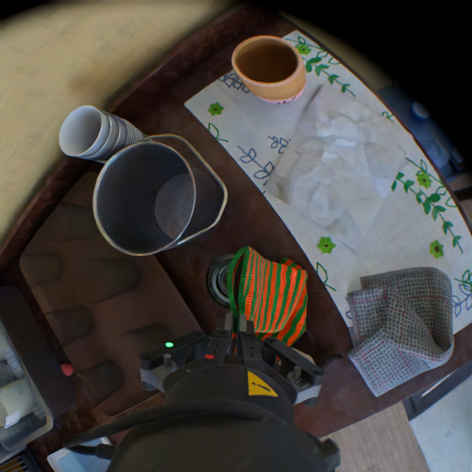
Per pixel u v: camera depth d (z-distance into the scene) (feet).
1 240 2.025
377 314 1.131
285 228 1.279
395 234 1.017
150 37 0.953
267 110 1.111
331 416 1.402
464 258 0.849
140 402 1.903
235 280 0.946
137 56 1.061
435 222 0.888
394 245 1.036
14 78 0.873
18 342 2.052
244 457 0.309
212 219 1.300
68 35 0.775
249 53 0.877
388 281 1.067
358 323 1.200
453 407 1.193
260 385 0.489
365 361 1.207
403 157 0.859
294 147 1.114
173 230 1.541
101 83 1.161
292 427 0.365
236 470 0.294
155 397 1.914
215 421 0.357
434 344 0.951
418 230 0.949
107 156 1.221
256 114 1.144
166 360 0.726
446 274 0.904
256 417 0.358
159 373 0.714
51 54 0.842
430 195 0.860
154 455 0.340
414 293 1.021
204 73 1.171
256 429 0.344
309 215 1.192
